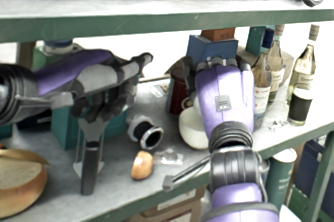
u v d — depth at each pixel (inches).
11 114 21.18
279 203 52.27
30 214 26.53
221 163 26.73
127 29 24.55
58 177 30.24
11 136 33.39
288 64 55.02
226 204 24.19
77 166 31.73
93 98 30.37
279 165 50.44
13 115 21.32
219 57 38.33
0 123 21.43
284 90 54.78
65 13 21.72
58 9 22.08
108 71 26.91
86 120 28.91
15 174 26.99
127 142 36.17
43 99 20.10
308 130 45.71
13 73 21.48
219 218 23.36
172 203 47.88
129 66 28.77
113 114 28.93
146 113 41.52
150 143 36.14
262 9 33.09
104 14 23.22
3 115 21.07
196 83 34.22
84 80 25.22
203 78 34.12
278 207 52.44
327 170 52.78
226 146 31.94
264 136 42.28
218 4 31.27
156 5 27.14
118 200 29.37
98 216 27.80
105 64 27.64
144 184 31.54
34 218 26.30
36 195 27.02
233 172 26.45
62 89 23.83
